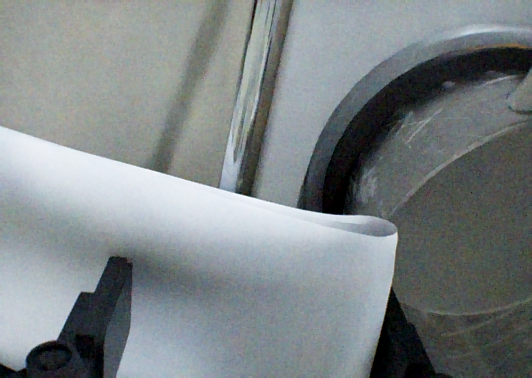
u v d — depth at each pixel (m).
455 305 0.264
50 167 0.170
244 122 0.180
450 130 0.177
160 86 0.245
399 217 0.242
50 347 0.129
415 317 0.257
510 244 0.247
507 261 0.251
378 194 0.191
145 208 0.156
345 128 0.234
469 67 0.215
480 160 0.228
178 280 0.161
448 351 0.241
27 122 0.255
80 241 0.172
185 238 0.152
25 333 0.194
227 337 0.162
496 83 0.195
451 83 0.210
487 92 0.189
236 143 0.184
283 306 0.148
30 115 0.253
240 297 0.153
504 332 0.251
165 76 0.243
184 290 0.162
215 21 0.232
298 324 0.149
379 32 0.221
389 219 0.167
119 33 0.235
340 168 0.237
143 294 0.171
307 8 0.217
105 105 0.250
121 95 0.248
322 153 0.241
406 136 0.197
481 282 0.257
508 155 0.227
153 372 0.176
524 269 0.253
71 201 0.166
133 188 0.160
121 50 0.238
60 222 0.171
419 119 0.199
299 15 0.219
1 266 0.196
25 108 0.252
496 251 0.249
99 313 0.138
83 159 0.171
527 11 0.216
